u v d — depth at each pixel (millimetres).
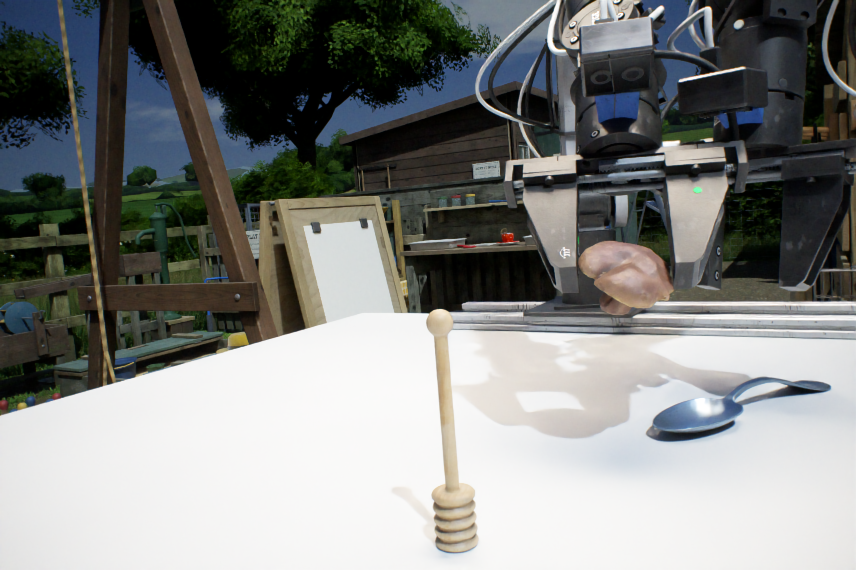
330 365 712
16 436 542
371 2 16119
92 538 344
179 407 590
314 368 703
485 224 4939
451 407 299
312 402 571
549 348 706
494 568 284
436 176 8077
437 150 8023
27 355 4414
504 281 4920
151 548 328
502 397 538
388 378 633
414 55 16261
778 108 443
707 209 385
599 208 778
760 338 671
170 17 2115
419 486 376
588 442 422
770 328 672
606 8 415
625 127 421
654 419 427
